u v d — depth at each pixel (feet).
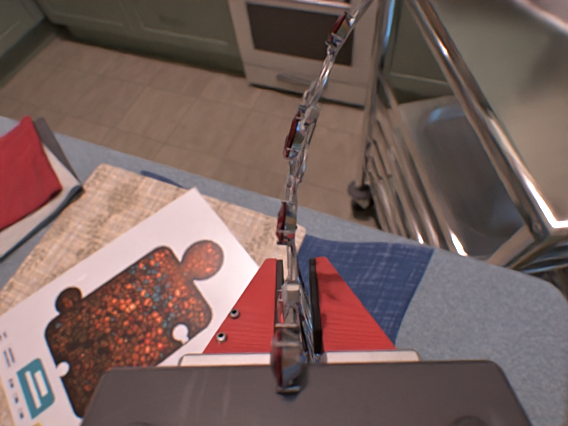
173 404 0.173
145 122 5.620
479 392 0.171
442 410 0.165
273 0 4.288
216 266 1.035
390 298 1.050
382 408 0.167
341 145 4.997
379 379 0.179
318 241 1.163
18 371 0.946
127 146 5.407
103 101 5.966
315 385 0.178
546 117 1.271
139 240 1.104
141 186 1.341
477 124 1.348
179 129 5.469
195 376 0.184
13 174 1.389
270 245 1.167
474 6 1.614
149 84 6.058
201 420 0.166
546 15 1.535
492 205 2.192
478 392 0.171
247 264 1.028
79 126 5.729
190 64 6.207
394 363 0.187
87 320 0.995
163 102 5.803
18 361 0.959
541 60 1.409
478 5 1.615
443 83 4.423
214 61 5.977
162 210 1.150
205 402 0.173
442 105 2.494
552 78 1.357
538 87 1.343
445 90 4.489
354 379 0.179
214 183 1.326
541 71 1.380
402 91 5.028
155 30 5.604
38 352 0.965
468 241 1.987
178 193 1.308
